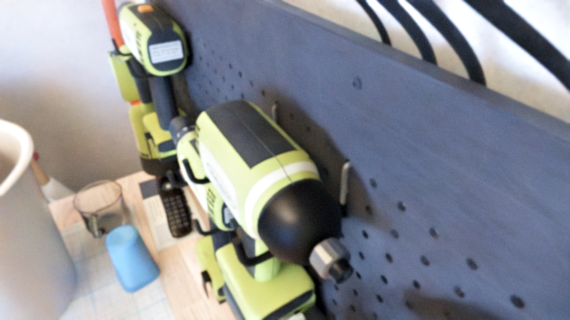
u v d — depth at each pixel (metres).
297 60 0.275
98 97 1.075
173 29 0.473
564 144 0.132
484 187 0.169
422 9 0.137
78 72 1.012
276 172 0.238
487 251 0.179
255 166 0.240
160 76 0.552
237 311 0.391
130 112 0.691
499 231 0.169
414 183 0.209
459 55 0.157
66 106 1.040
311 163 0.253
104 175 1.210
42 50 0.940
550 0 0.157
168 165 0.741
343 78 0.234
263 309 0.343
